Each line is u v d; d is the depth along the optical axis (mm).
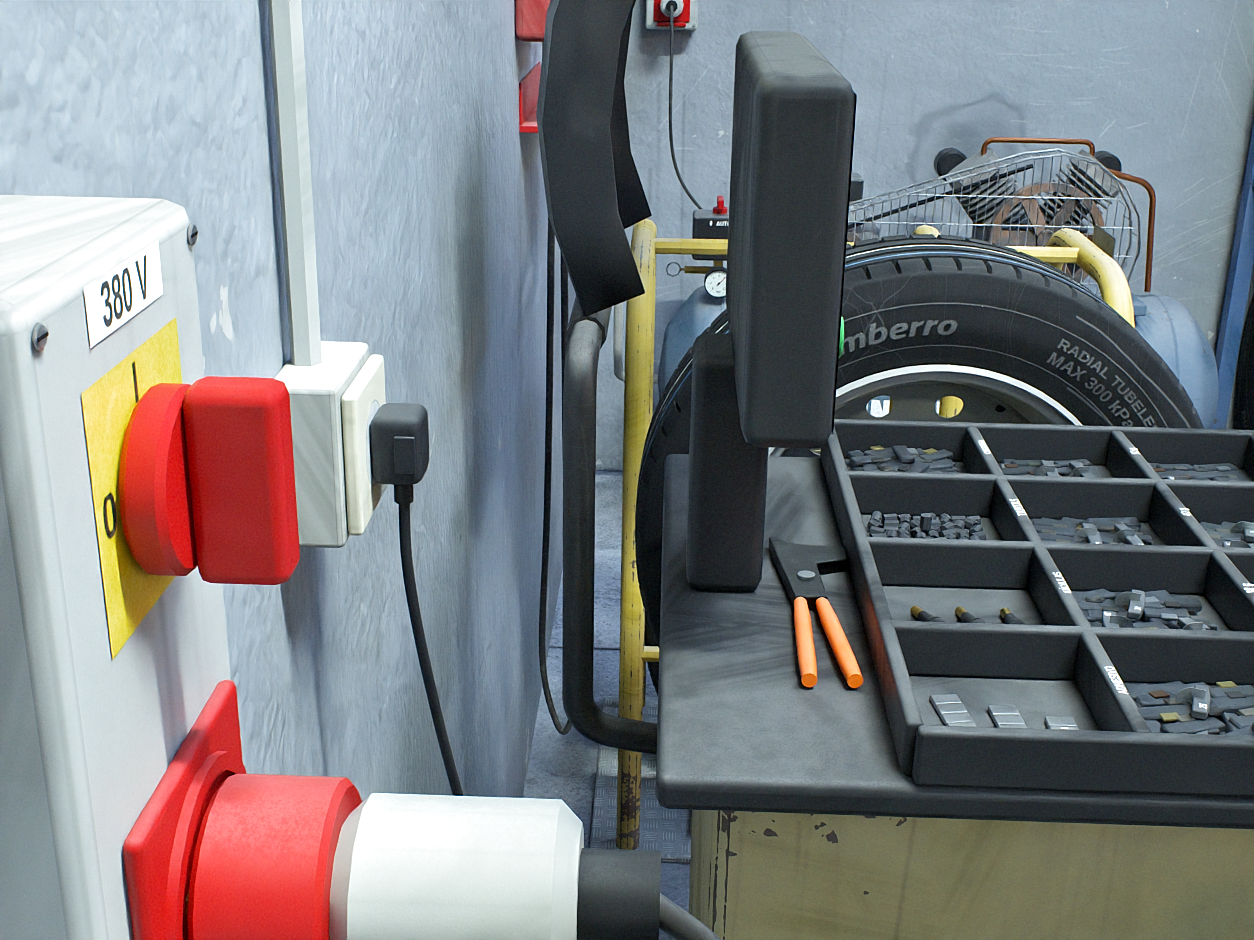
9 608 316
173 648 396
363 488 840
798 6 3489
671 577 1208
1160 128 3554
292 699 894
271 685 844
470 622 1729
